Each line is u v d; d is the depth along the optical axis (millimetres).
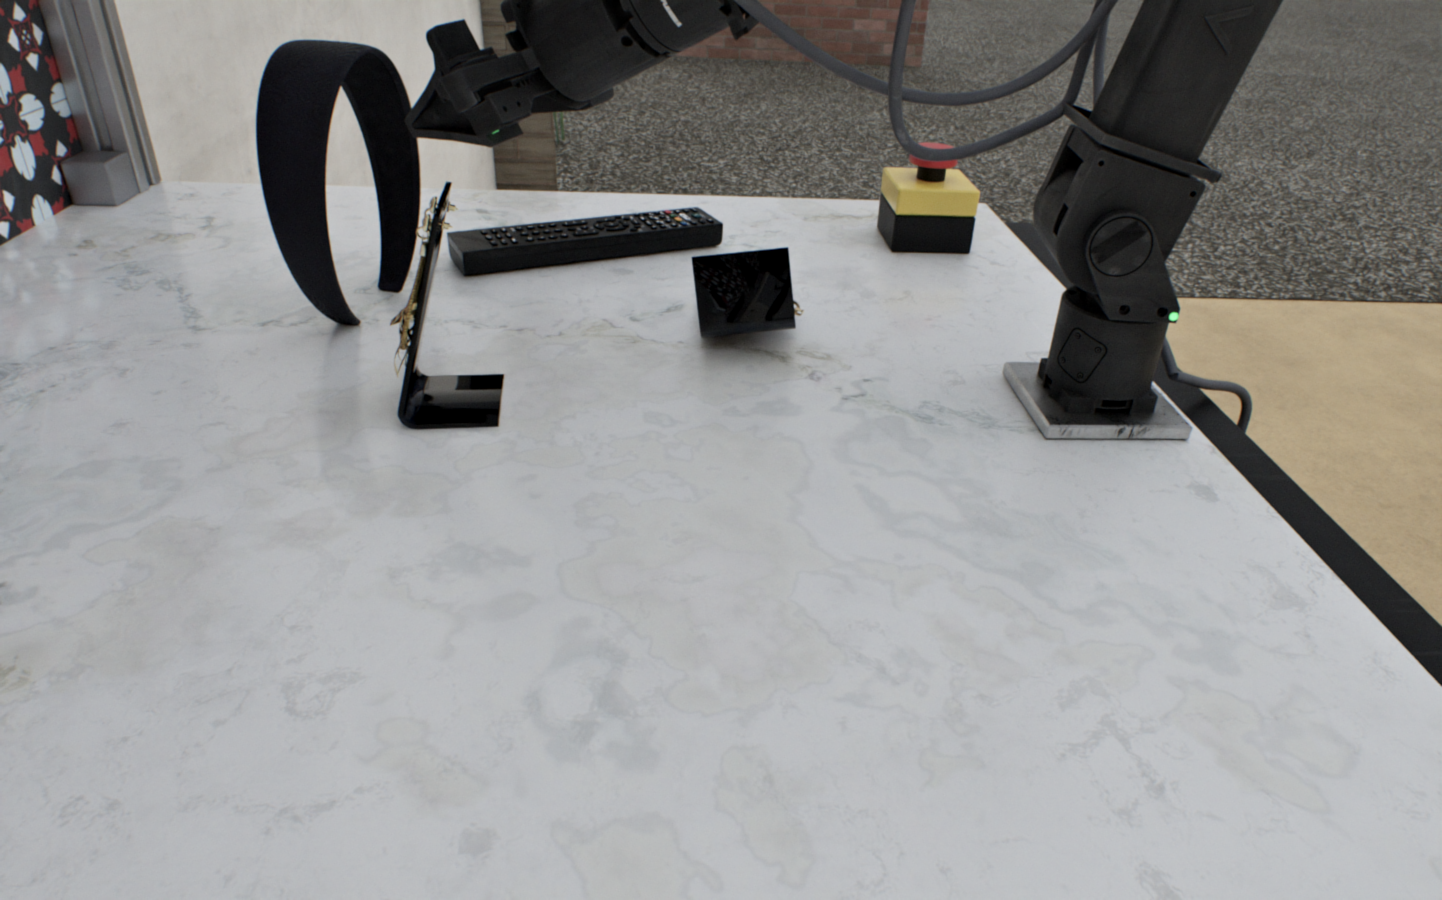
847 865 313
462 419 540
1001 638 412
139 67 992
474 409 550
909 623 417
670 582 432
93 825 311
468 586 422
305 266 593
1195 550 475
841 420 569
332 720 354
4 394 543
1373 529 2164
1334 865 323
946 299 743
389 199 695
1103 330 547
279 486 480
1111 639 415
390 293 695
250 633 390
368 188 906
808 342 661
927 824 329
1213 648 414
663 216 809
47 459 490
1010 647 407
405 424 531
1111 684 391
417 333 506
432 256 488
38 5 779
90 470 483
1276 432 2535
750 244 828
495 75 484
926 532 476
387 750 343
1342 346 3055
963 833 326
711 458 524
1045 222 542
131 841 307
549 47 500
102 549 431
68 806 317
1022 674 394
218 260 732
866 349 656
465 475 497
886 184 845
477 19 2681
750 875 308
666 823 323
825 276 771
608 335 653
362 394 565
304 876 300
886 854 318
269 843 309
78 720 348
